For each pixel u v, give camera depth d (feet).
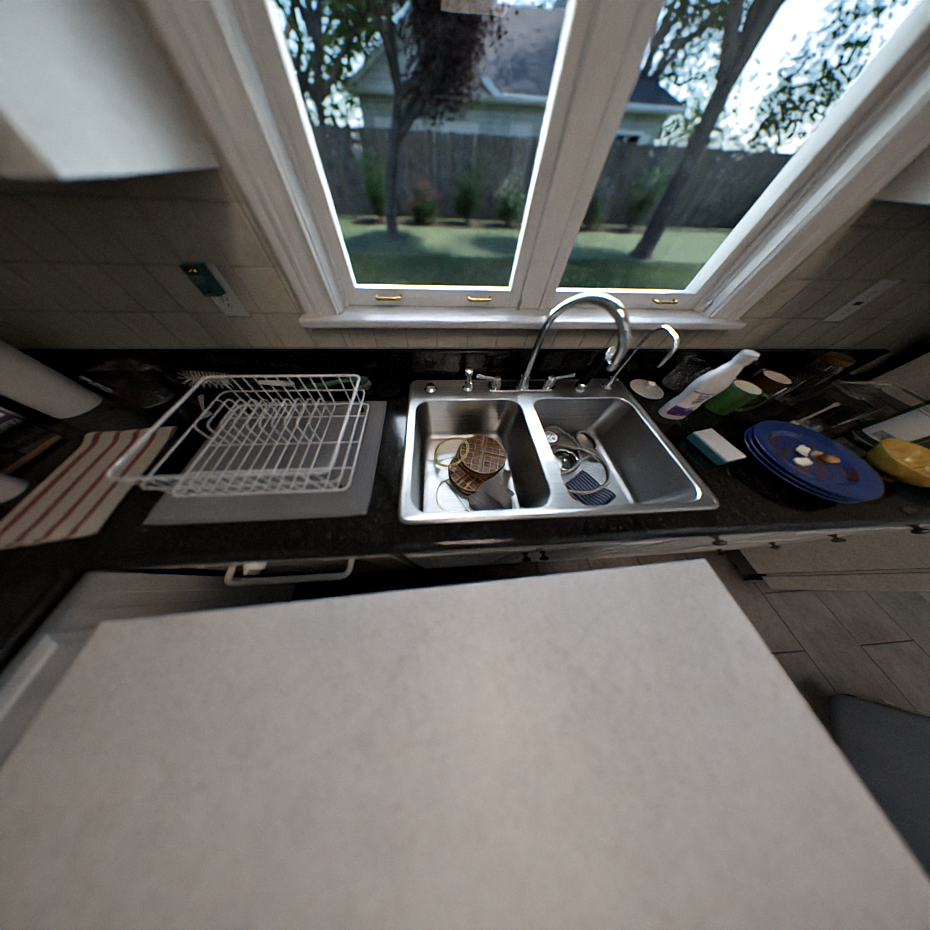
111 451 1.789
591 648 1.207
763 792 0.947
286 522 1.518
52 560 1.338
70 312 1.839
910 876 0.844
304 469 1.679
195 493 1.516
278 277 1.718
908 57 1.200
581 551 2.600
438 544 1.471
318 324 1.916
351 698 1.068
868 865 0.854
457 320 1.971
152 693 1.057
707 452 1.964
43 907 0.758
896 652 3.498
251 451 1.837
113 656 1.127
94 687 1.062
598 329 2.227
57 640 1.314
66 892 0.774
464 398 2.333
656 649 1.214
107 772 0.922
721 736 1.036
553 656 1.183
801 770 0.985
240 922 0.754
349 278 1.907
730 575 4.079
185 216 1.414
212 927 0.748
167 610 1.870
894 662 3.425
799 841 0.880
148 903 0.768
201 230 1.472
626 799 0.925
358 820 0.876
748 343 2.468
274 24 1.048
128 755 0.949
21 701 1.189
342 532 1.491
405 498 1.643
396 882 0.804
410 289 2.004
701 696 1.112
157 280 1.688
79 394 2.003
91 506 1.521
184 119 1.087
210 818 0.867
